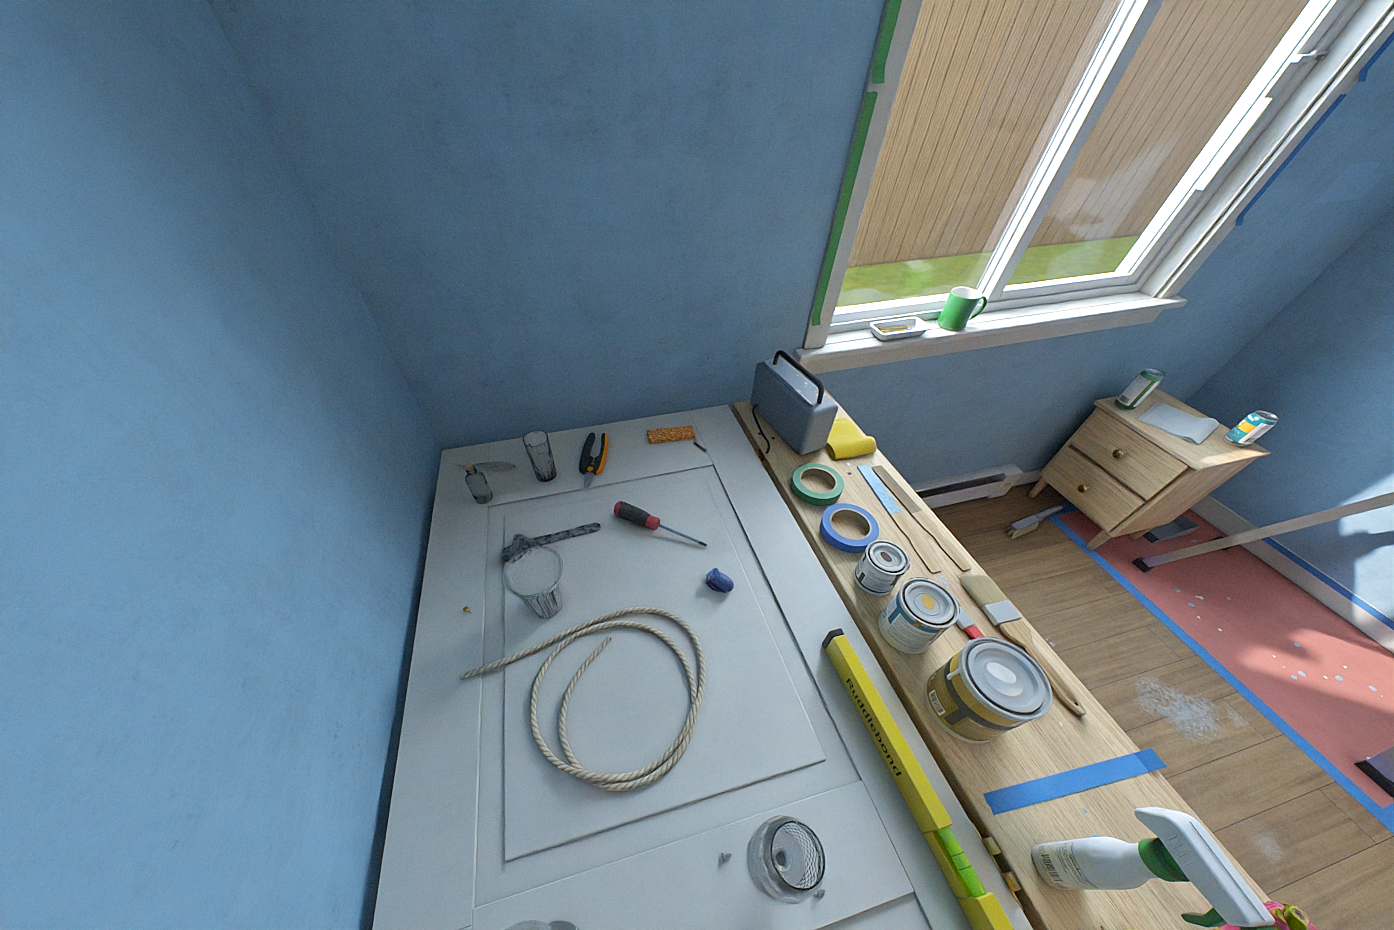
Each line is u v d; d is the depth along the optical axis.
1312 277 1.537
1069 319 1.323
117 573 0.338
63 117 0.362
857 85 0.807
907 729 0.652
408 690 0.692
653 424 1.146
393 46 0.634
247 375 0.512
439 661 0.724
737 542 0.894
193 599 0.395
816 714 0.672
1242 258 1.382
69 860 0.279
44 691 0.283
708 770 0.619
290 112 0.655
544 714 0.670
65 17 0.380
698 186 0.860
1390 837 1.186
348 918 0.507
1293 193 1.246
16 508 0.286
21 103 0.334
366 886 0.547
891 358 1.298
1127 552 1.821
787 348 1.192
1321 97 1.052
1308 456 1.635
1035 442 1.866
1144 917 0.513
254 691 0.440
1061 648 1.545
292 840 0.451
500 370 1.031
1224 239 1.306
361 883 0.540
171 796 0.346
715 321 1.080
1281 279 1.503
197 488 0.420
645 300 0.998
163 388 0.405
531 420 1.152
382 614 0.706
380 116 0.682
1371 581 1.551
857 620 0.786
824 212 0.957
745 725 0.658
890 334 1.201
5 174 0.315
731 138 0.817
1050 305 1.373
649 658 0.728
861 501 0.956
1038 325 1.308
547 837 0.569
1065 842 0.511
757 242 0.967
